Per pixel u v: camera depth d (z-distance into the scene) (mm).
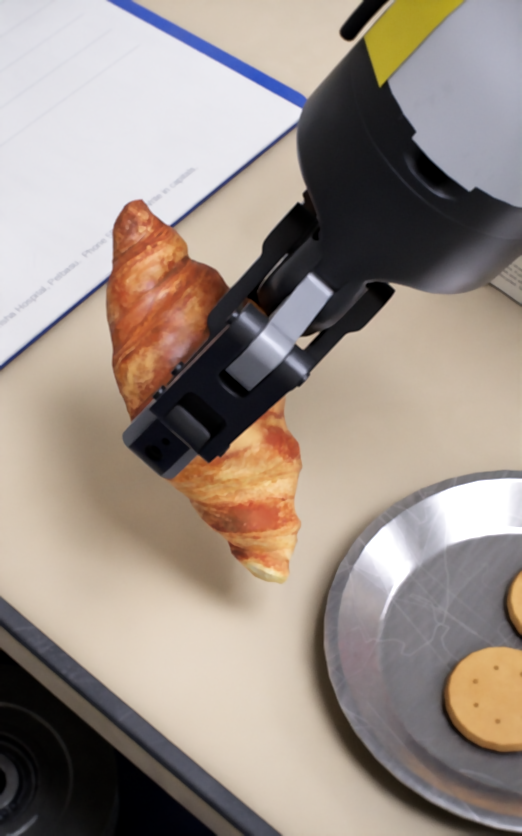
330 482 666
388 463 673
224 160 771
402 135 444
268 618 626
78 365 698
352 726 582
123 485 661
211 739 594
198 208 758
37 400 686
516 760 588
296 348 469
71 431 677
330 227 472
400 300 727
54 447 671
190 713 600
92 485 660
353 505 659
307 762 590
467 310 725
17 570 635
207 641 619
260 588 634
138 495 658
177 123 786
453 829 575
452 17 425
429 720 597
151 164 768
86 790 718
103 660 612
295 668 613
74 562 638
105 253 732
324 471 669
